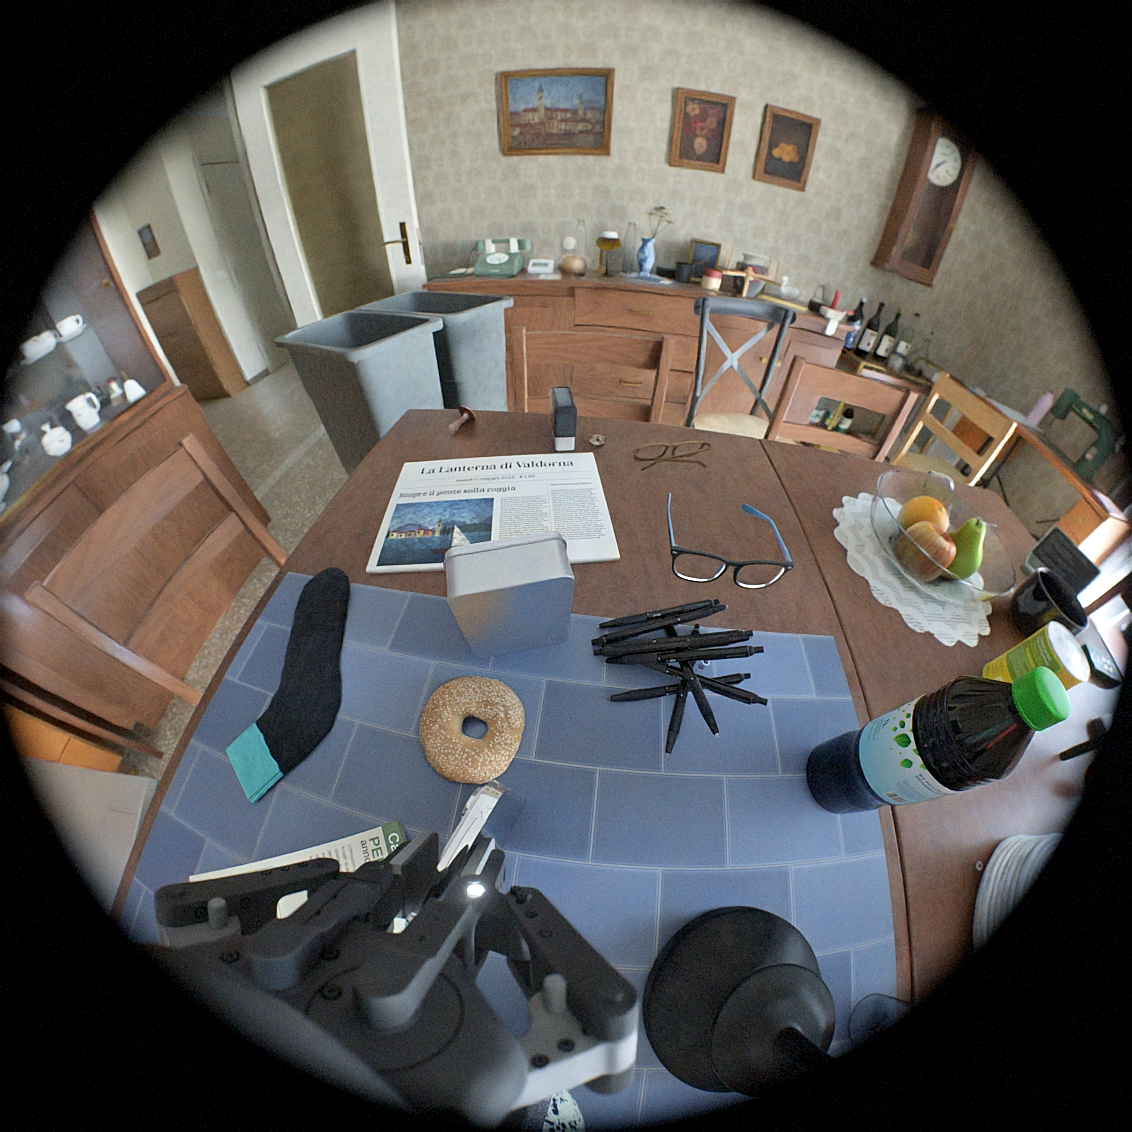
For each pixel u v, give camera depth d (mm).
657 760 263
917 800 147
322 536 427
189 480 492
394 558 395
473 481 489
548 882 204
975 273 1049
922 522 361
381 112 901
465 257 1561
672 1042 118
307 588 359
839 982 135
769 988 112
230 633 1123
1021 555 420
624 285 1233
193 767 226
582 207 1338
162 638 868
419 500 462
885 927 154
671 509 466
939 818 201
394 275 1461
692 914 186
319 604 346
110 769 604
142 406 762
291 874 78
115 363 764
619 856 216
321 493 1676
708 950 155
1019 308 998
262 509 1307
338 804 229
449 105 1009
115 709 676
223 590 1174
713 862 209
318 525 440
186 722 878
